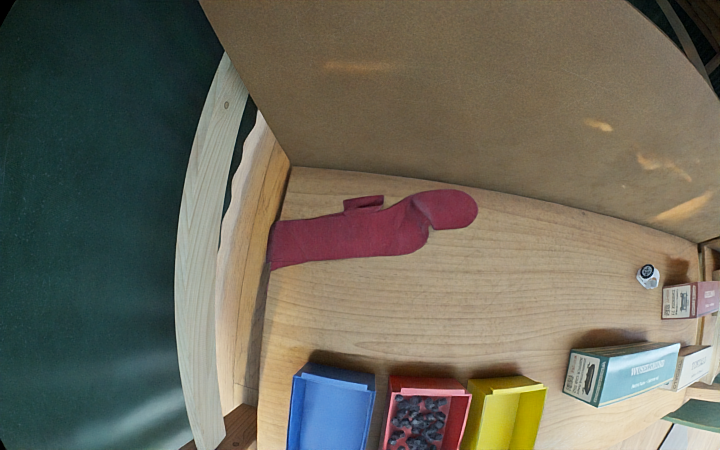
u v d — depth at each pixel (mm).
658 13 567
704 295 254
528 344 371
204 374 266
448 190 425
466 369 364
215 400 284
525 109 225
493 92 214
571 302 385
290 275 395
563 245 408
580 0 92
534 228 415
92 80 133
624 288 388
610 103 170
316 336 375
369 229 404
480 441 330
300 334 375
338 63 208
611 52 119
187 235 241
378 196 421
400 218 414
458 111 254
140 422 225
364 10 150
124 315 244
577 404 338
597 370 280
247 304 508
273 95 256
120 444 162
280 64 209
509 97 215
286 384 356
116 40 142
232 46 180
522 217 419
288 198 423
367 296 390
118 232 235
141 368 260
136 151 244
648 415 305
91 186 176
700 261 427
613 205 374
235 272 523
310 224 409
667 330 358
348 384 292
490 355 368
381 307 386
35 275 94
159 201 313
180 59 278
